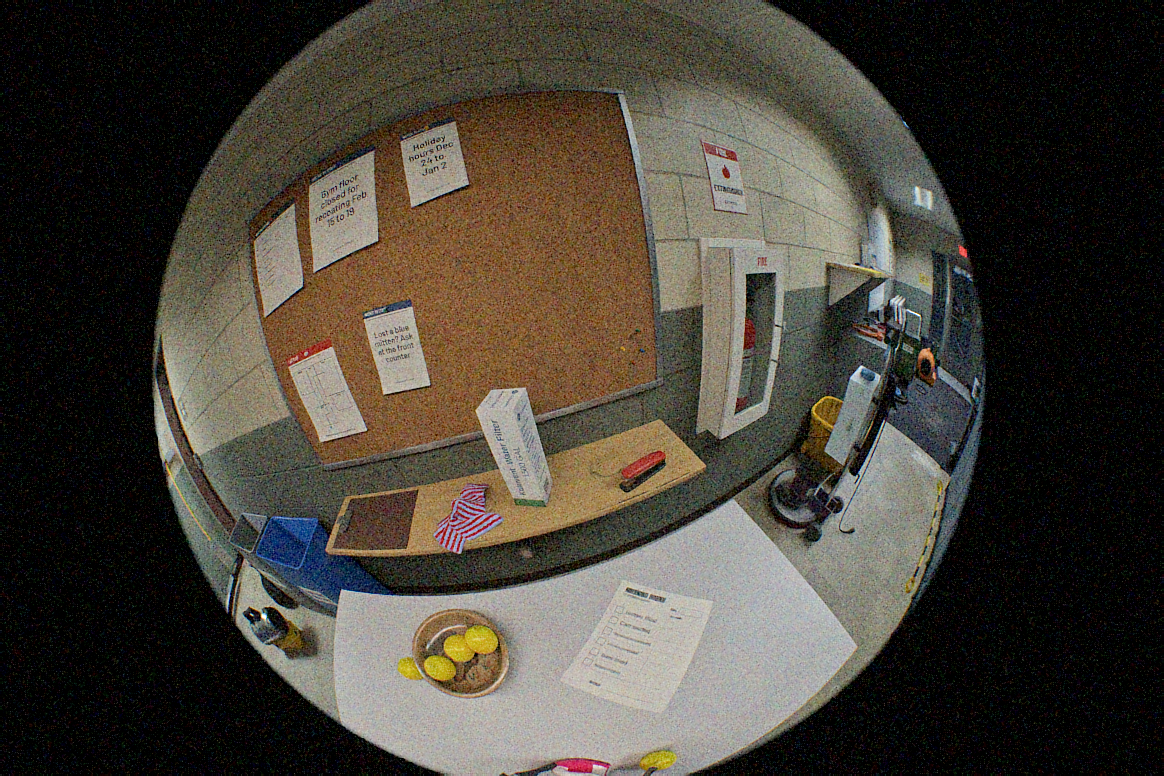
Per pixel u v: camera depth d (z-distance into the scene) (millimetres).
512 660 296
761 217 677
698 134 519
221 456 361
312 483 601
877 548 428
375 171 372
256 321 368
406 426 627
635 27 285
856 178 734
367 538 504
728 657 212
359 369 536
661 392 819
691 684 186
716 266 657
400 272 491
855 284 747
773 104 467
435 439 664
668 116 483
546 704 195
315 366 488
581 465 732
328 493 634
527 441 542
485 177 463
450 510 623
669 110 473
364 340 517
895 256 1573
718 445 1034
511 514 601
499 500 649
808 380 1145
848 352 1085
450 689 184
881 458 900
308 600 493
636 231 597
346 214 388
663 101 457
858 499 806
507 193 491
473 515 589
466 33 225
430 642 294
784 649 158
